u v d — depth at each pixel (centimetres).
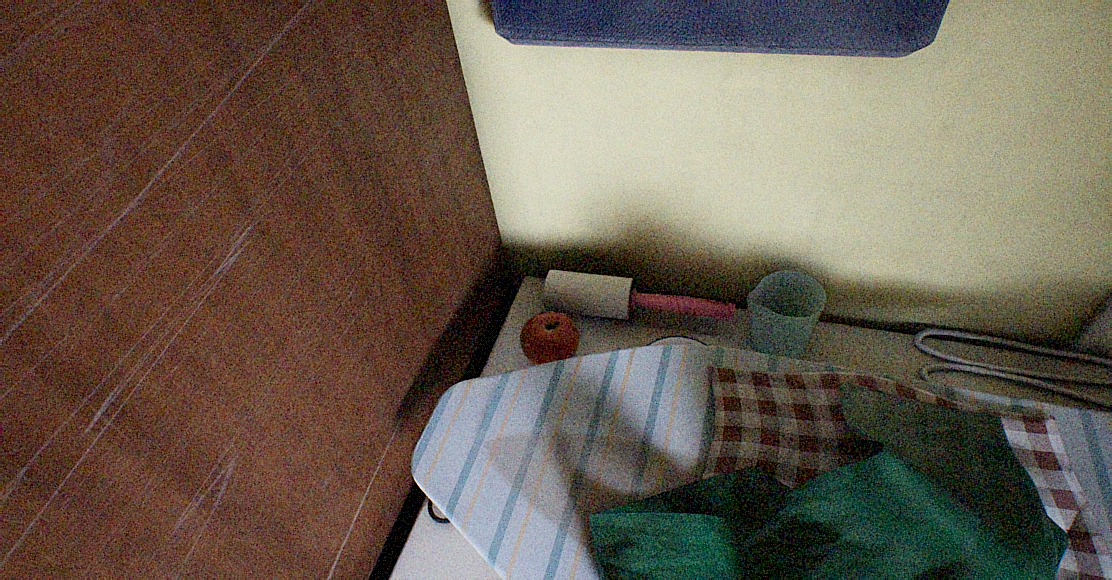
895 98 50.8
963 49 46.5
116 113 28.2
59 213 26.5
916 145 53.3
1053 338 64.3
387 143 49.7
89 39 26.6
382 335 53.7
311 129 40.9
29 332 26.1
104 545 31.1
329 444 48.6
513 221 76.6
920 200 57.1
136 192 29.8
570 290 72.3
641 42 49.1
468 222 67.1
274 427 42.0
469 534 48.5
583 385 56.4
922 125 51.8
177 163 31.6
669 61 54.5
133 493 32.2
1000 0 43.5
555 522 48.2
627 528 44.0
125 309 30.2
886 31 43.1
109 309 29.4
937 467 42.0
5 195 24.5
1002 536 36.8
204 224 33.9
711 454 50.2
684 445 51.2
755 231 65.9
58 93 25.7
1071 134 48.7
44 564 28.3
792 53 47.1
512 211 75.3
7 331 25.3
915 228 59.5
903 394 51.7
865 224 60.9
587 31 49.9
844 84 51.3
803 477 48.0
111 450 30.6
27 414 26.6
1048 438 47.7
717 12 45.7
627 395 55.1
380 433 56.1
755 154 58.9
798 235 64.5
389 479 59.1
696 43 47.8
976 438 45.1
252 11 34.7
